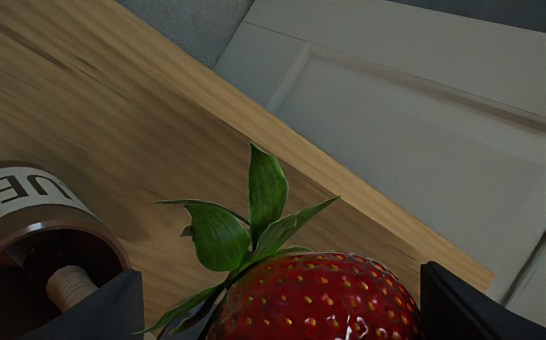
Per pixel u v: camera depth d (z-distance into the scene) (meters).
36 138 0.324
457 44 0.915
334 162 0.439
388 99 0.970
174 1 1.246
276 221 0.104
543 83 0.796
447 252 0.543
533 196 0.749
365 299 0.097
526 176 0.764
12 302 0.306
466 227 0.790
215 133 0.380
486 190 0.792
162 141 0.363
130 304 0.111
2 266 0.331
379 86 0.999
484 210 0.783
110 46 0.329
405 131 0.918
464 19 0.926
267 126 0.399
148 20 1.231
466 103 0.874
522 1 1.792
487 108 0.845
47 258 0.288
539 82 0.801
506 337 0.083
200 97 0.367
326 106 1.053
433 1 1.612
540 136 0.783
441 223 0.816
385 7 1.050
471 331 0.091
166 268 0.394
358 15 1.087
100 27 0.323
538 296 0.693
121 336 0.105
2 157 0.318
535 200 0.747
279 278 0.101
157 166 0.367
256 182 0.109
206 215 0.109
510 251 0.743
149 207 0.373
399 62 0.977
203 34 1.303
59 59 0.317
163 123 0.360
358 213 0.469
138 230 0.374
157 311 0.401
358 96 1.012
